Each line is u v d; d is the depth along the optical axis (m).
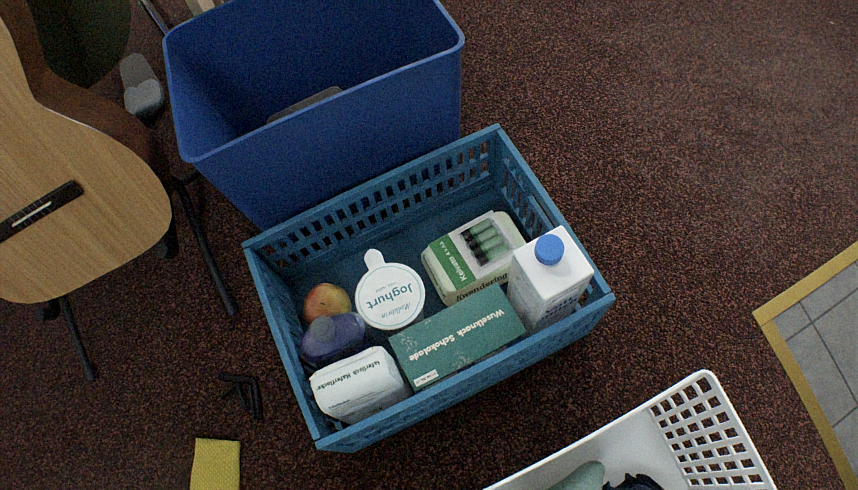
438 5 0.652
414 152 0.791
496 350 0.672
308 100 0.913
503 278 0.746
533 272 0.568
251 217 0.759
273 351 0.797
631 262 0.796
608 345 0.749
